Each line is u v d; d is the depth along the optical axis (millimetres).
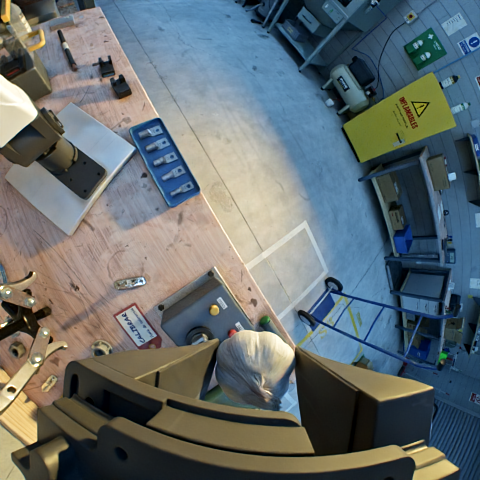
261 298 386
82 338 234
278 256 1406
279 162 1454
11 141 96
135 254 289
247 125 1347
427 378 2257
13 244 185
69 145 201
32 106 93
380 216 2167
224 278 355
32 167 193
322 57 1700
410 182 1803
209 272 330
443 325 1545
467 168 1092
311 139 1645
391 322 2350
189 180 330
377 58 1225
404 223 1882
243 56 1374
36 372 118
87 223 254
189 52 1144
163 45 1043
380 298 2128
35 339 143
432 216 1722
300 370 77
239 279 367
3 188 173
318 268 1584
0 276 168
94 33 222
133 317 278
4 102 62
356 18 871
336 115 1899
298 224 1502
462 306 1613
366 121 1548
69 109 216
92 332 244
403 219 1871
